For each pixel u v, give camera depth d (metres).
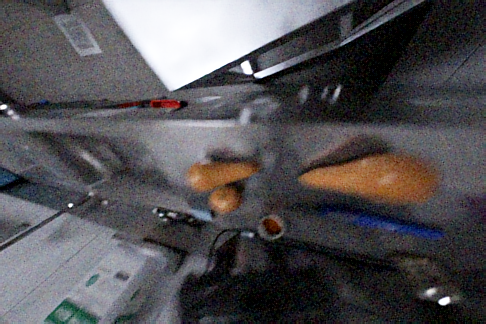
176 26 0.164
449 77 0.391
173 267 0.445
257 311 0.105
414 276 0.275
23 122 0.328
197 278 0.135
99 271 0.355
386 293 0.362
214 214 0.453
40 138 0.515
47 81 1.317
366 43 0.624
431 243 0.256
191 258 0.474
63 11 0.819
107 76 1.104
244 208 0.358
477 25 0.347
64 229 0.604
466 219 0.193
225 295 0.119
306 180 0.187
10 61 1.254
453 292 0.243
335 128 0.148
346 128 0.145
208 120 0.196
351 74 0.714
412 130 0.131
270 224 0.334
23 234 0.529
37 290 0.421
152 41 0.183
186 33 0.167
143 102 0.920
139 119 0.232
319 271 0.132
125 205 0.692
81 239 0.559
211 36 0.163
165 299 0.386
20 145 0.476
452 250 0.255
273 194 0.274
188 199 0.415
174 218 0.574
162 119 0.221
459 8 0.389
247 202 0.329
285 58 0.736
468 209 0.180
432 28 0.455
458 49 0.379
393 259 0.315
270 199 0.291
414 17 0.525
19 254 0.520
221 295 0.120
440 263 0.302
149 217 0.619
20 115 0.407
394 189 0.116
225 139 0.201
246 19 0.145
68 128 0.294
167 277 0.430
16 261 0.498
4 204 0.769
